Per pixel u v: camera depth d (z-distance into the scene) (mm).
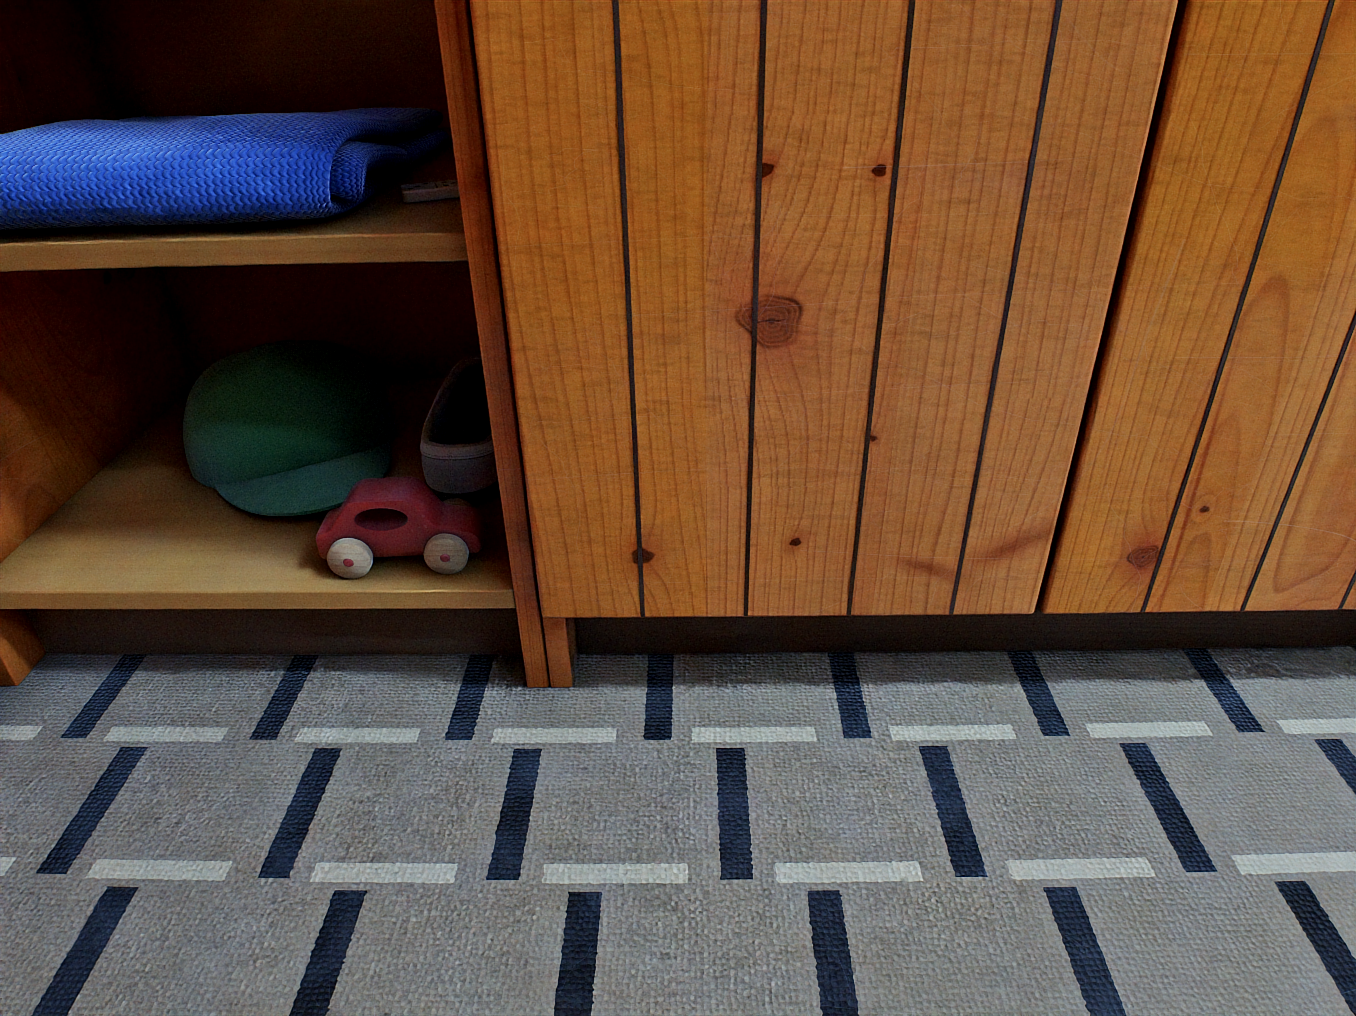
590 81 471
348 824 612
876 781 639
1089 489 602
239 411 760
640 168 495
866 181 498
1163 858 580
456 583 680
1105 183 497
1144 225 509
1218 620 736
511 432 601
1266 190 498
